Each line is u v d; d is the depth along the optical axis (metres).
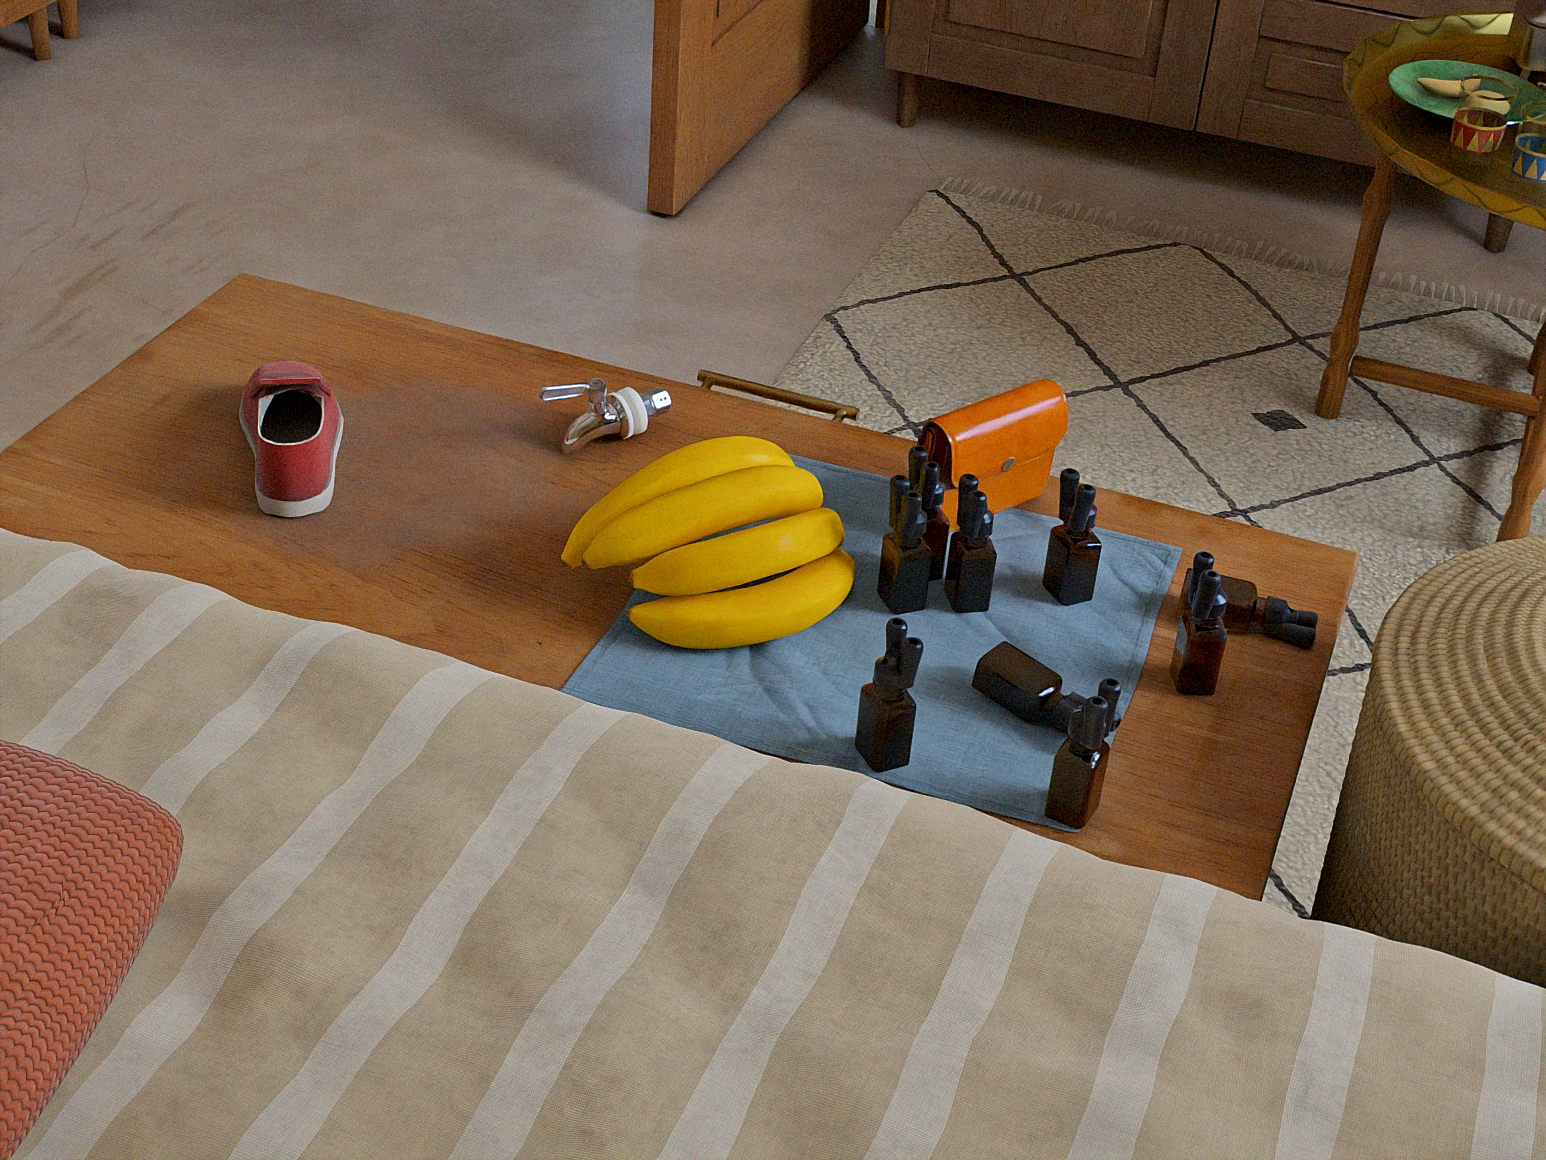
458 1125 0.977
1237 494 2.447
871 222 2.976
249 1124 0.965
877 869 1.131
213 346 1.690
